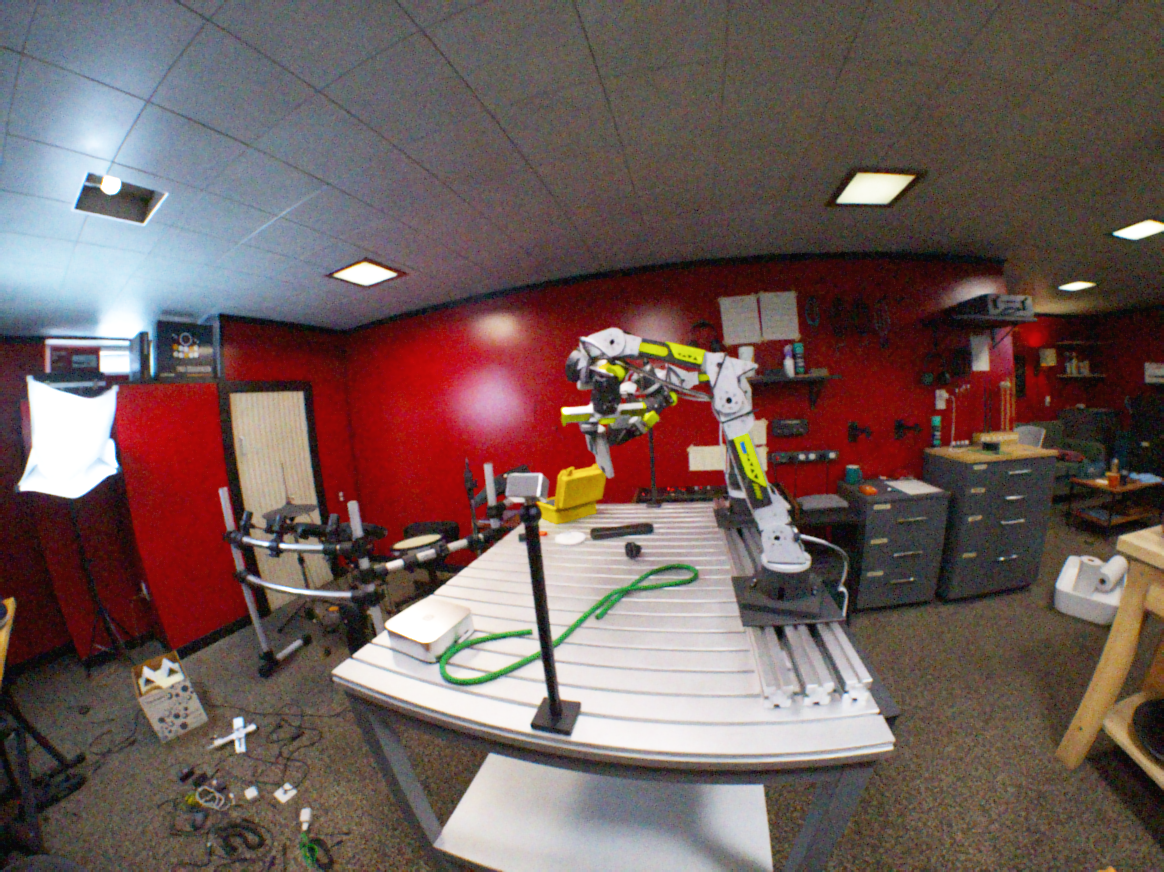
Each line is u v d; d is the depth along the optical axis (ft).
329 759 3.192
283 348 7.340
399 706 1.607
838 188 3.728
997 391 5.274
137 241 2.581
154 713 2.555
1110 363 6.688
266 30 1.177
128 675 3.404
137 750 2.204
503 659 1.978
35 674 2.239
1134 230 2.131
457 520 8.751
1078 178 1.921
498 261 6.149
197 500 5.252
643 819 2.160
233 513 5.996
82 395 3.744
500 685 1.751
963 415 5.570
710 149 3.260
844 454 6.367
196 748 2.681
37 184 1.023
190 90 1.302
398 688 1.684
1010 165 2.305
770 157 3.308
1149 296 3.980
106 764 1.751
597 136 3.059
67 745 1.601
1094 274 4.139
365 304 7.354
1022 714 2.262
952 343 5.494
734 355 6.740
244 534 4.316
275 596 6.675
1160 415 4.144
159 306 4.420
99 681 2.958
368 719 1.761
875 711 1.197
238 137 1.969
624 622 2.304
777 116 2.626
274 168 2.537
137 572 4.348
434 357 8.430
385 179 3.264
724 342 6.759
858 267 5.883
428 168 3.242
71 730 1.839
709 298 6.736
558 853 1.899
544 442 7.927
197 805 1.939
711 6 1.544
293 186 2.910
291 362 7.575
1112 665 1.296
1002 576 4.423
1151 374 4.557
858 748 1.057
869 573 5.241
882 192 3.637
